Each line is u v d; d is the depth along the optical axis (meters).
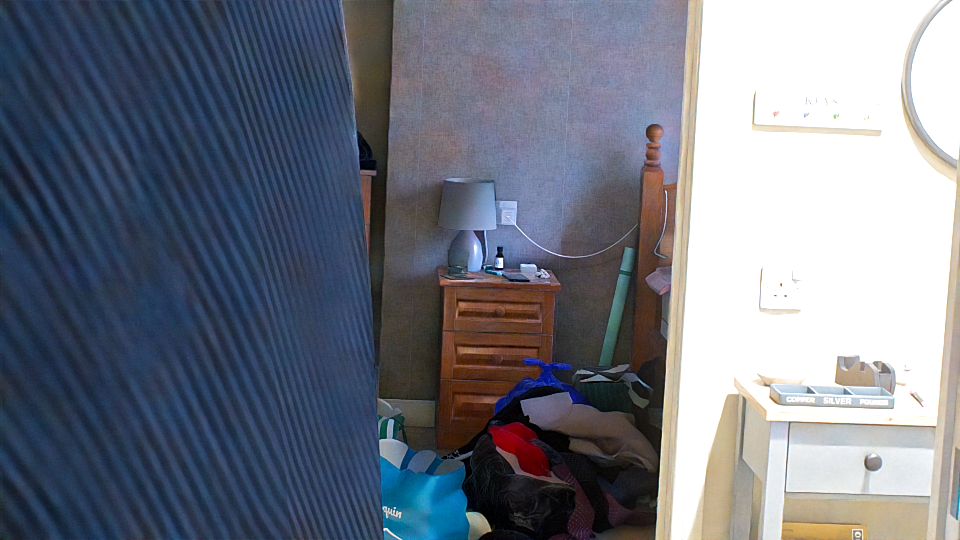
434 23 6.518
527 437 5.511
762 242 3.657
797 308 3.671
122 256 0.098
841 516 3.742
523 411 5.821
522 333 6.311
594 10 6.541
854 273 3.675
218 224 0.105
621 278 6.629
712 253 3.635
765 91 3.602
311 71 0.114
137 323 0.100
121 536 0.100
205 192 0.104
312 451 0.116
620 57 6.569
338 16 0.117
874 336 3.694
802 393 3.477
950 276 2.111
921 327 3.697
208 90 0.104
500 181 6.607
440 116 6.564
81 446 0.096
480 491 5.328
